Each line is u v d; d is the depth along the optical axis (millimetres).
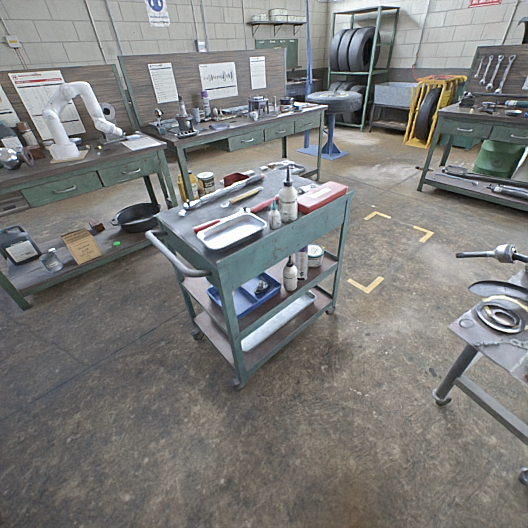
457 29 4236
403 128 4907
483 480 1066
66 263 2070
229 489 1078
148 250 2439
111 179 1922
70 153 1788
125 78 2255
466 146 4290
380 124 5187
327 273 1431
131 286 2064
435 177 3084
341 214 1262
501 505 1007
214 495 1065
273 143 5074
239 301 1284
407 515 996
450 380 1129
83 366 1540
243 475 1112
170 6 3800
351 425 1242
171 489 1086
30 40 3073
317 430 1232
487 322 1004
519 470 1086
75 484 1112
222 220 1071
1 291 2080
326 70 6135
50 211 3160
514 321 1001
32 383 1471
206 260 927
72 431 1272
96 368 1527
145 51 3825
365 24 5159
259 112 2674
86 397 1398
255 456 1162
